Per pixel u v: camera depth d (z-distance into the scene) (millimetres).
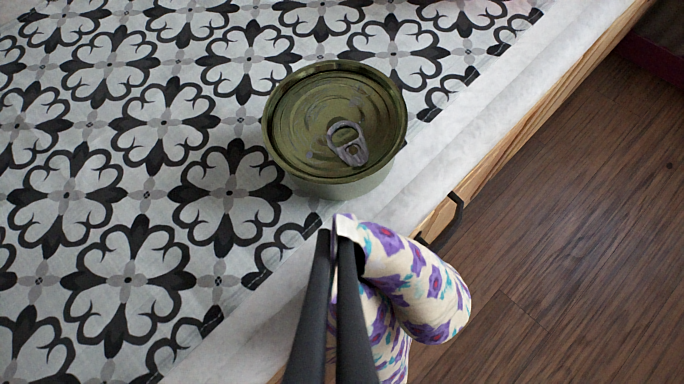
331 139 189
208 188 225
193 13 285
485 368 985
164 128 244
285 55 263
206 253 208
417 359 1002
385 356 189
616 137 1231
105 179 231
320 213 214
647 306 1022
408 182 219
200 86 256
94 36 281
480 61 251
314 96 203
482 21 265
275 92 201
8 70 272
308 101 202
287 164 183
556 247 1100
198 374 185
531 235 1118
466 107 238
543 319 1024
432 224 590
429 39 261
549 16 264
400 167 224
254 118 243
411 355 1007
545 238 1112
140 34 279
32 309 202
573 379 963
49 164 238
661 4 1166
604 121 1258
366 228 105
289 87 206
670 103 1271
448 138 230
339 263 86
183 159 234
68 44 279
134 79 262
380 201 216
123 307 199
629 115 1261
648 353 977
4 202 229
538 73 248
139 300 200
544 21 262
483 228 1135
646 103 1276
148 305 198
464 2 273
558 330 1011
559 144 1233
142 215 220
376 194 218
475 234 1129
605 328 1007
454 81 245
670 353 974
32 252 215
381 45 261
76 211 223
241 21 278
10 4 302
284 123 197
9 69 273
